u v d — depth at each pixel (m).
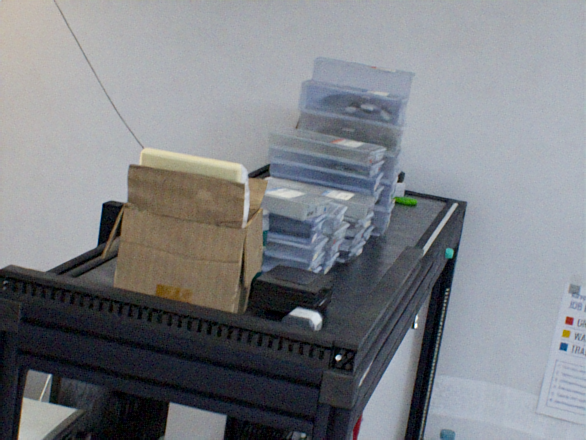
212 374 1.456
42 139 2.938
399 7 2.703
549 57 2.650
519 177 2.705
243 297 1.574
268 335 1.437
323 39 2.751
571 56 2.639
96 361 1.486
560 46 2.641
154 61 2.846
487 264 2.752
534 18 2.643
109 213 2.146
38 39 2.899
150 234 1.498
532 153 2.691
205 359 1.468
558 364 2.752
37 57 2.907
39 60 2.907
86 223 2.948
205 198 1.465
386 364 1.712
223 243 1.489
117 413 2.214
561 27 2.634
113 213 2.144
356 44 2.737
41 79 2.914
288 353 1.435
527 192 2.707
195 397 1.467
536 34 2.648
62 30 2.883
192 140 2.856
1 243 3.006
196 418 2.968
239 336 1.454
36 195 2.965
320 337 1.428
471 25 2.675
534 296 2.741
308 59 2.766
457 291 2.777
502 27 2.661
